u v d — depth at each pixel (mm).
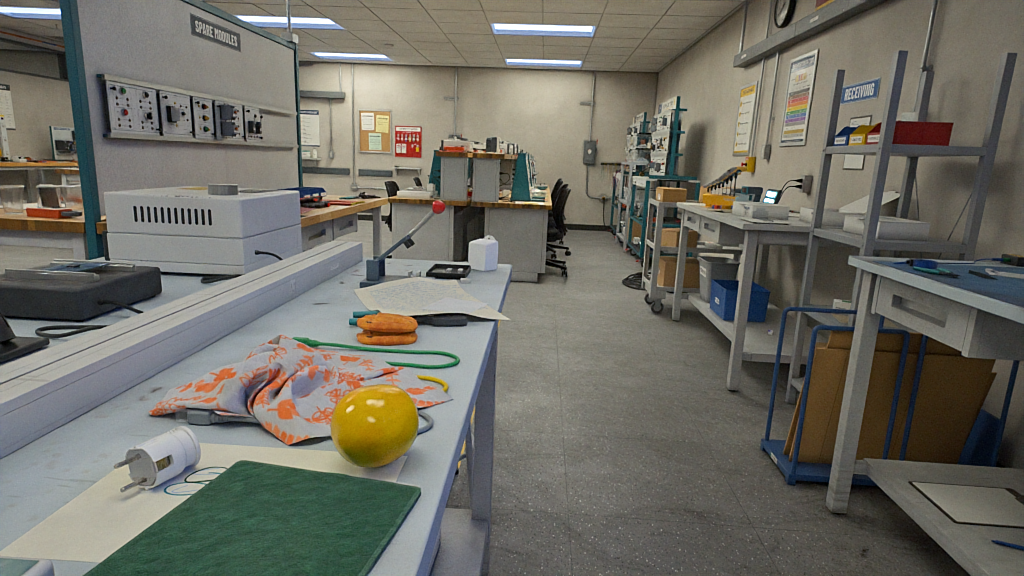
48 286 923
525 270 5910
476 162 5683
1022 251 2285
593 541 1922
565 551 1867
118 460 532
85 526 439
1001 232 2392
